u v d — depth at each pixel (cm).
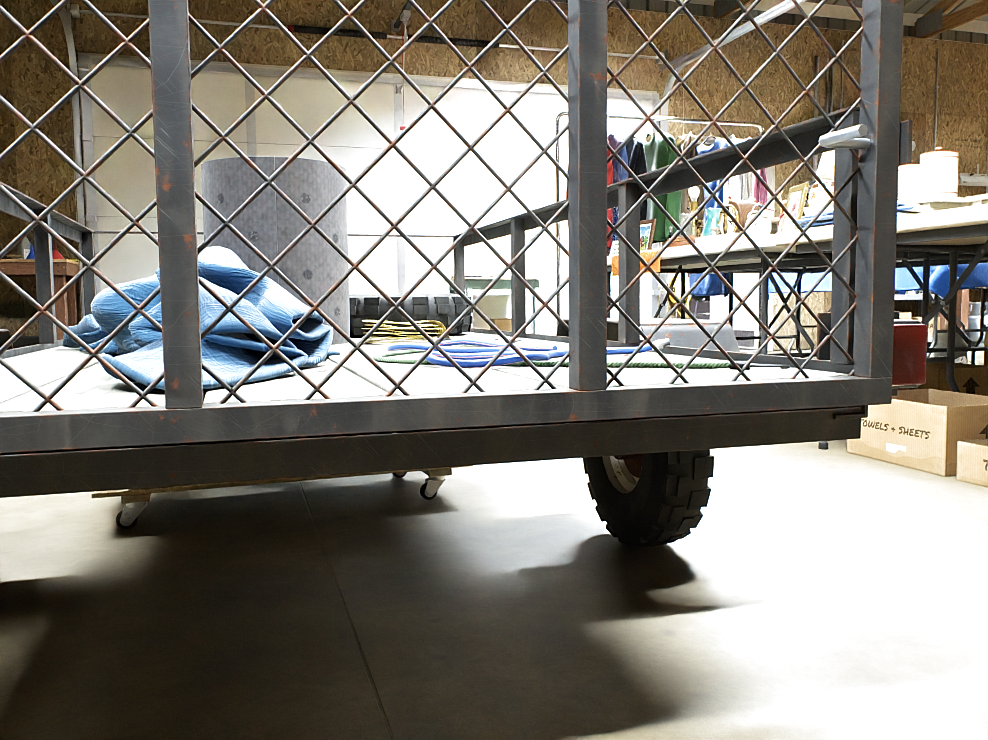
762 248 306.6
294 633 129.5
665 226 507.7
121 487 74.6
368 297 215.4
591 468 186.6
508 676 113.7
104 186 650.4
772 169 828.3
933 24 857.3
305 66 694.3
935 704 104.4
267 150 683.3
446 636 127.6
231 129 73.5
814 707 104.0
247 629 131.4
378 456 81.1
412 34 717.7
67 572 160.9
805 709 103.5
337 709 105.0
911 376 104.3
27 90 637.3
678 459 155.1
